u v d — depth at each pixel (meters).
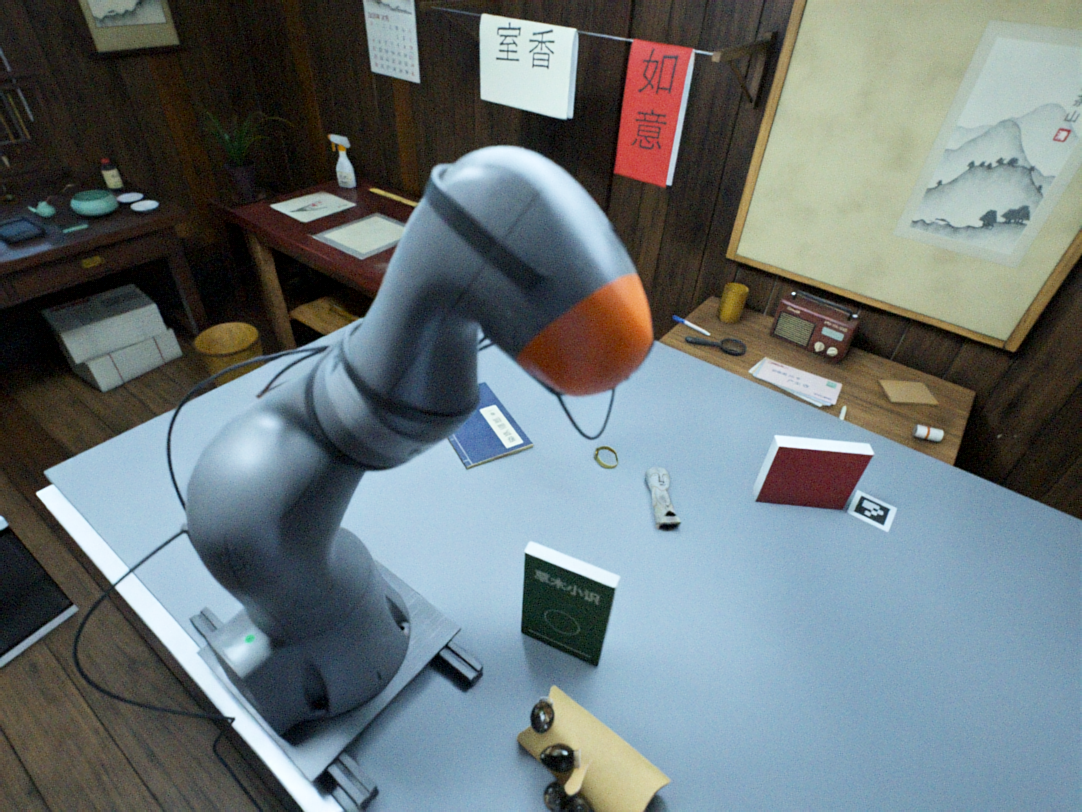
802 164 1.683
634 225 2.170
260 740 0.845
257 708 0.797
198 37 2.868
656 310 2.293
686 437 1.390
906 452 1.389
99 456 1.248
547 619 0.927
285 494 0.608
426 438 0.552
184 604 0.997
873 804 0.819
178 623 0.972
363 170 2.960
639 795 0.767
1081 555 1.178
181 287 2.607
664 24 1.771
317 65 2.790
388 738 0.853
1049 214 1.409
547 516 1.185
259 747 0.838
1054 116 1.322
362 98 2.712
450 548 1.113
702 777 0.835
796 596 1.071
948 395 1.690
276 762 0.824
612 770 0.788
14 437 2.484
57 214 2.367
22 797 1.507
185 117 2.969
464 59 2.266
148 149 2.902
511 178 0.427
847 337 1.725
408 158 2.720
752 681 0.945
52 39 2.458
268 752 0.833
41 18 2.406
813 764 0.855
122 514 1.135
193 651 0.939
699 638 0.998
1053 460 1.705
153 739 1.625
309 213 2.548
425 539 1.126
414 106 2.542
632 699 0.914
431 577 1.062
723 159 1.858
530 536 1.144
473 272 0.445
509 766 0.833
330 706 0.827
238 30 2.993
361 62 2.605
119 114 2.748
